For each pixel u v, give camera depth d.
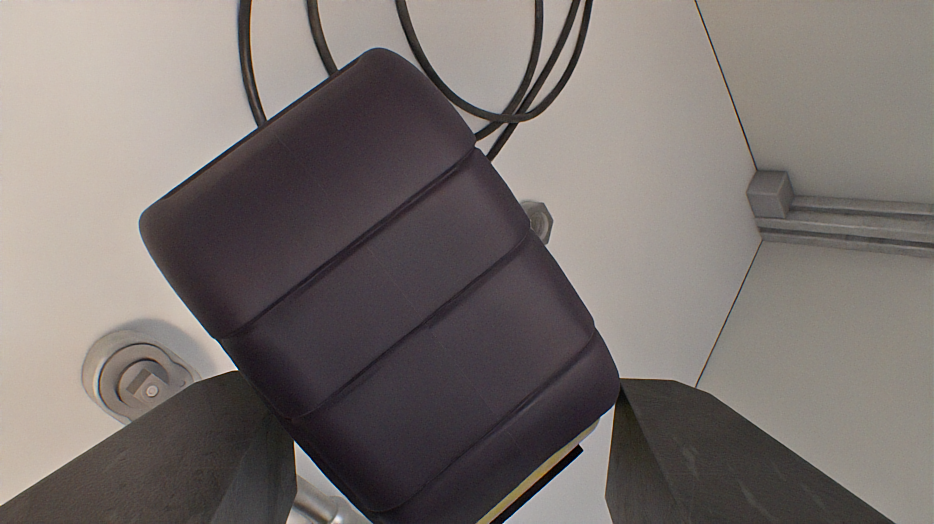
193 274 0.079
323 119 0.085
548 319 0.093
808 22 0.575
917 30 0.525
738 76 0.665
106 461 0.090
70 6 0.272
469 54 0.433
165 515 0.080
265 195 0.081
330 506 0.373
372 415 0.087
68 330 0.288
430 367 0.089
